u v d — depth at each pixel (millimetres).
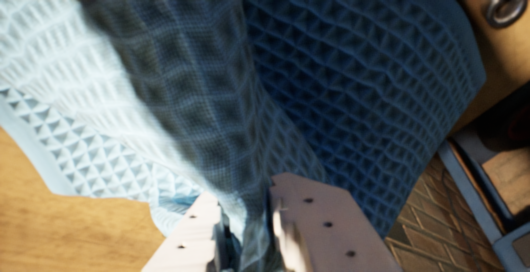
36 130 180
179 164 96
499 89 264
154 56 86
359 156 202
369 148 201
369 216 213
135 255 281
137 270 296
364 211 213
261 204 98
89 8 90
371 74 179
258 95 136
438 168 1675
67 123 183
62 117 180
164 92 89
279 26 164
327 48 170
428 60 186
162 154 99
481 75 228
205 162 92
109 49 92
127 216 248
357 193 210
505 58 244
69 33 101
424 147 218
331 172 204
